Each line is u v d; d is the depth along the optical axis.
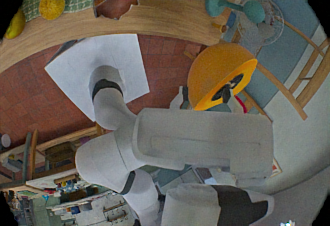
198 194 0.083
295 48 0.443
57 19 0.123
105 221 1.957
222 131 0.115
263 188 1.023
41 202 1.113
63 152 1.216
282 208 0.507
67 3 0.111
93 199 2.118
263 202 0.059
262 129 0.103
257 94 1.016
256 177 0.093
